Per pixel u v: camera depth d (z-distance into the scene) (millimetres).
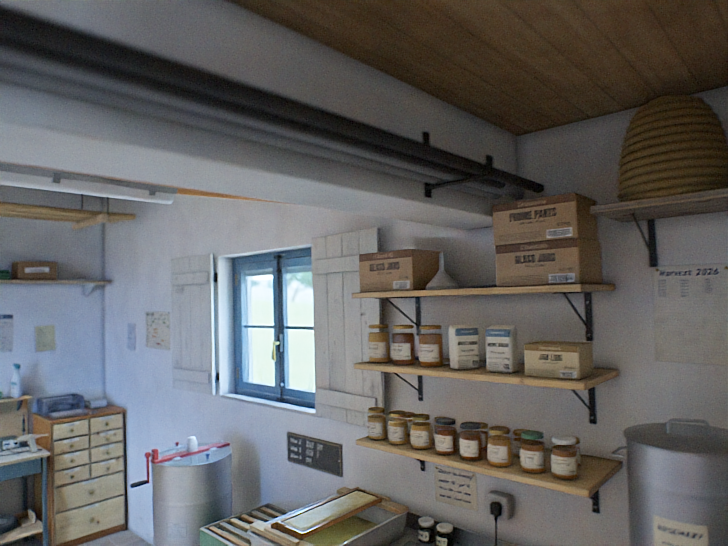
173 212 3722
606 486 1690
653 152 1353
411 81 1411
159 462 2631
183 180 1097
